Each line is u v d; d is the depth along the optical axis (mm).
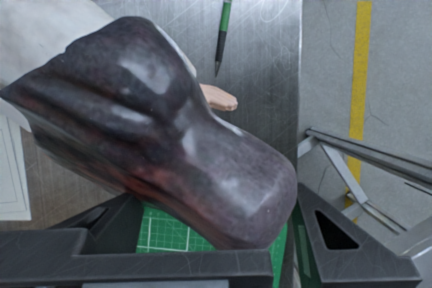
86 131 104
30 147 344
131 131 99
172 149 107
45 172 348
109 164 113
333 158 1095
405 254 404
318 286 96
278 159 114
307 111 1207
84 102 99
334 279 92
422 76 1179
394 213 1273
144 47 98
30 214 357
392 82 1184
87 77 97
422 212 1271
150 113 101
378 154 682
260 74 327
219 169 105
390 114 1205
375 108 1202
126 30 100
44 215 357
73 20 117
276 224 105
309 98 1198
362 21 1148
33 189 352
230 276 72
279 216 106
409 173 569
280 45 322
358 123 1211
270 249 358
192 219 112
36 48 114
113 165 111
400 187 1254
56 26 114
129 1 317
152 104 99
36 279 76
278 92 330
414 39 1157
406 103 1197
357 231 105
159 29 110
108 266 77
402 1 1135
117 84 95
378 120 1209
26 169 348
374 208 1066
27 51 115
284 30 320
